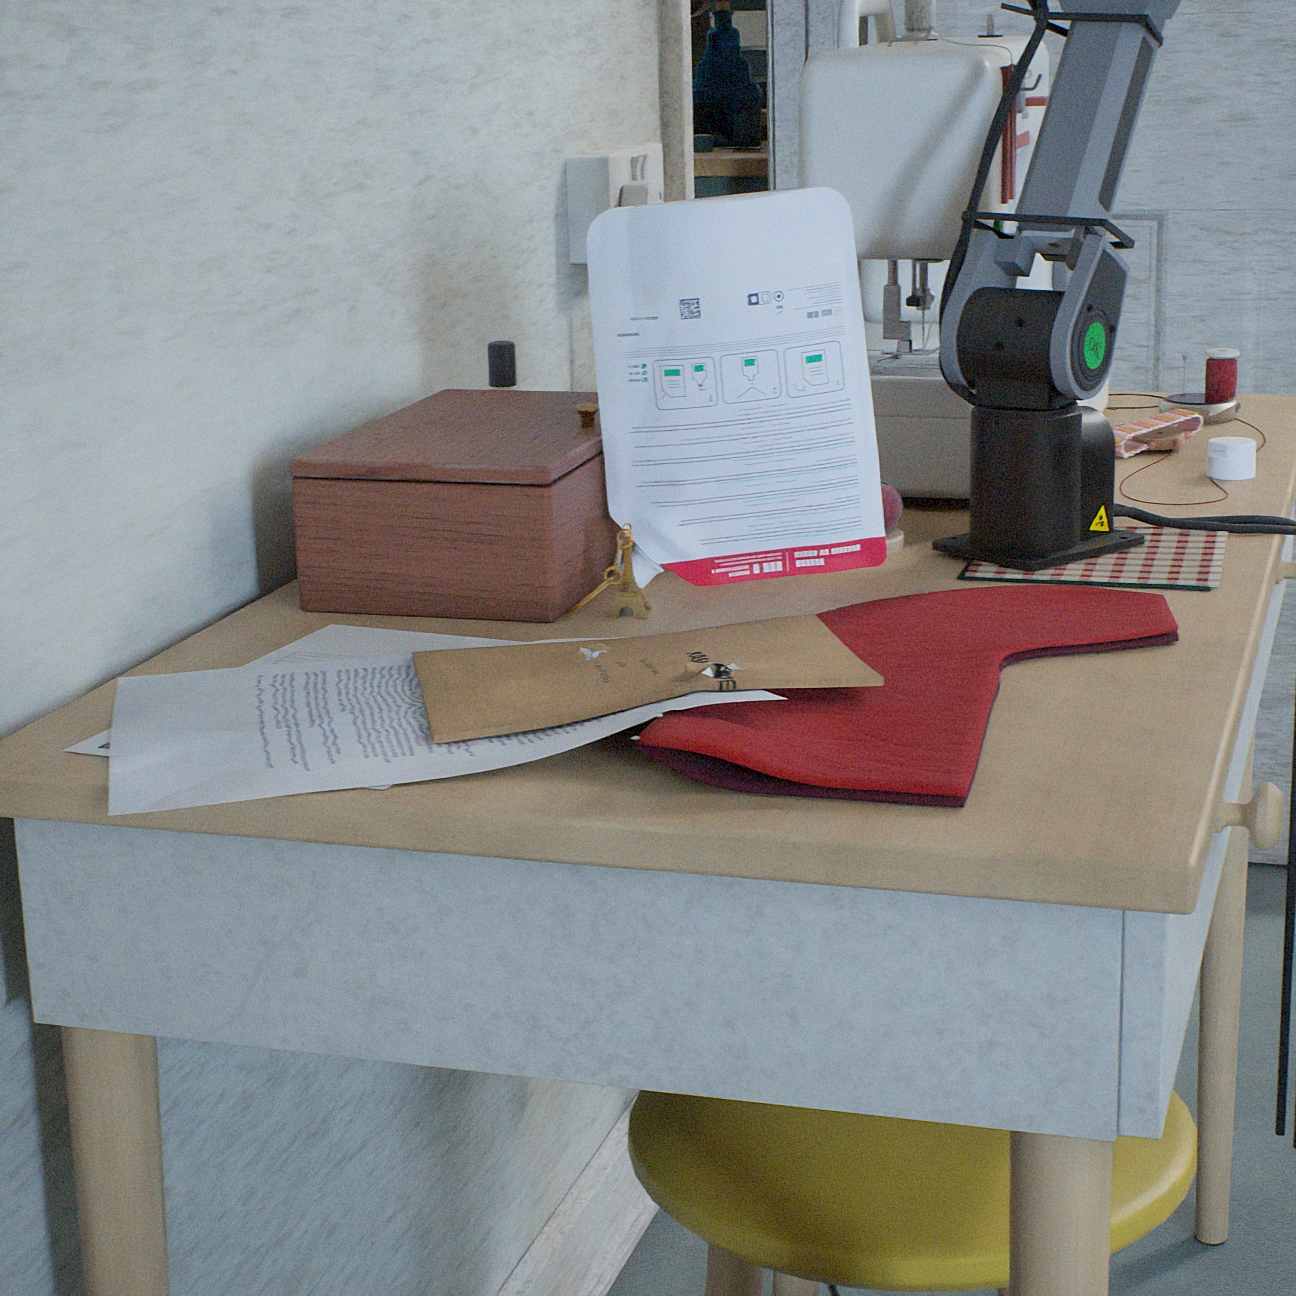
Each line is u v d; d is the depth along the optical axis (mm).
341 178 1506
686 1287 2081
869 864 977
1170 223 2837
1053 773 1049
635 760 1082
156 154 1283
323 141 1478
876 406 1554
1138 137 2823
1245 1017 2584
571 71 1903
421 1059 1086
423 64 1620
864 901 1003
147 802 1046
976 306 1397
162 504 1309
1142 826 981
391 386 1597
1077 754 1073
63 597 1217
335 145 1495
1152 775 1042
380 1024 1087
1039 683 1181
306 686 1206
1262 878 2975
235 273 1376
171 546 1322
